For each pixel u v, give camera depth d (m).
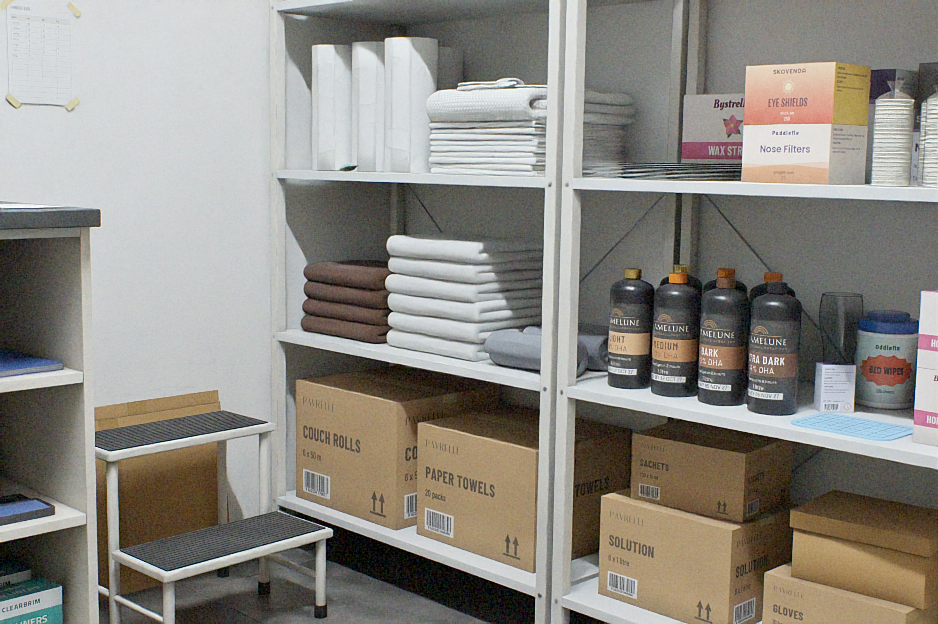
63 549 2.177
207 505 2.894
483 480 2.590
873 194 1.853
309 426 2.985
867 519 2.035
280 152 2.944
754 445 2.256
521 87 2.493
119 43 2.672
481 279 2.578
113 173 2.693
